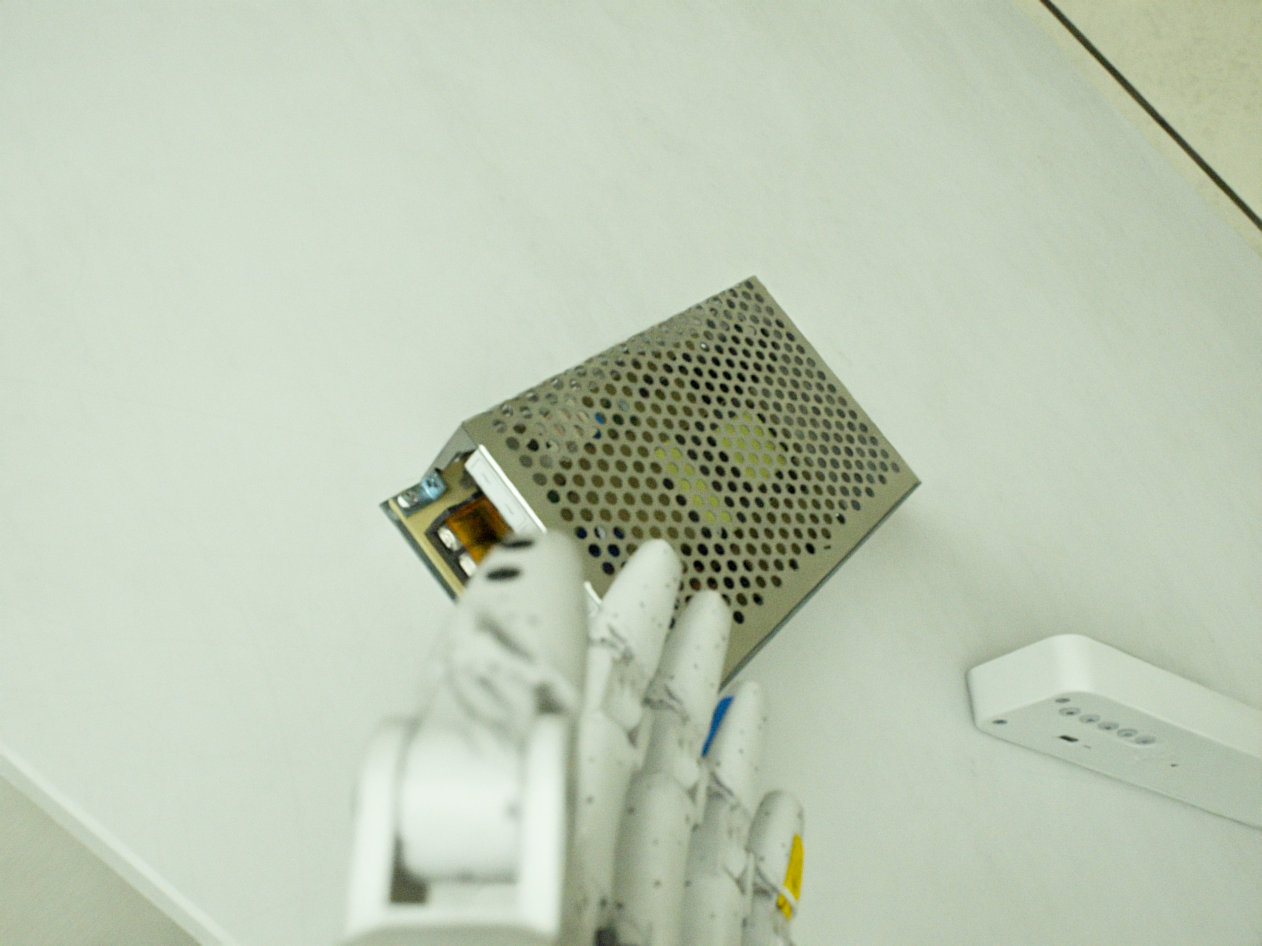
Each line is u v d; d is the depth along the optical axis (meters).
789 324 0.339
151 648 0.215
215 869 0.201
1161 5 0.796
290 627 0.234
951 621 0.368
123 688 0.209
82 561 0.216
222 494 0.241
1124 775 0.367
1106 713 0.319
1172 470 0.532
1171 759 0.349
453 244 0.324
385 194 0.319
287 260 0.285
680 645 0.180
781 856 0.182
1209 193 0.860
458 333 0.307
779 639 0.317
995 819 0.330
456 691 0.074
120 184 0.268
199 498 0.237
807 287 0.426
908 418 0.419
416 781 0.065
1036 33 0.786
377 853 0.063
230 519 0.239
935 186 0.545
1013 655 0.331
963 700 0.350
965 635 0.369
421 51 0.364
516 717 0.071
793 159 0.474
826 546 0.293
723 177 0.433
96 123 0.273
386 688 0.239
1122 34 0.821
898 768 0.317
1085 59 0.845
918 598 0.364
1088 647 0.315
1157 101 0.838
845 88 0.544
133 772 0.202
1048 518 0.440
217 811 0.207
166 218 0.270
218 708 0.217
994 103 0.658
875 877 0.291
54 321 0.239
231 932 0.198
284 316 0.275
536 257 0.343
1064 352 0.531
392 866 0.063
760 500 0.304
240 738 0.216
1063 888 0.331
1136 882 0.353
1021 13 0.790
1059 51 0.796
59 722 0.199
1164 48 0.812
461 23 0.385
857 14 0.605
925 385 0.439
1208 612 0.477
